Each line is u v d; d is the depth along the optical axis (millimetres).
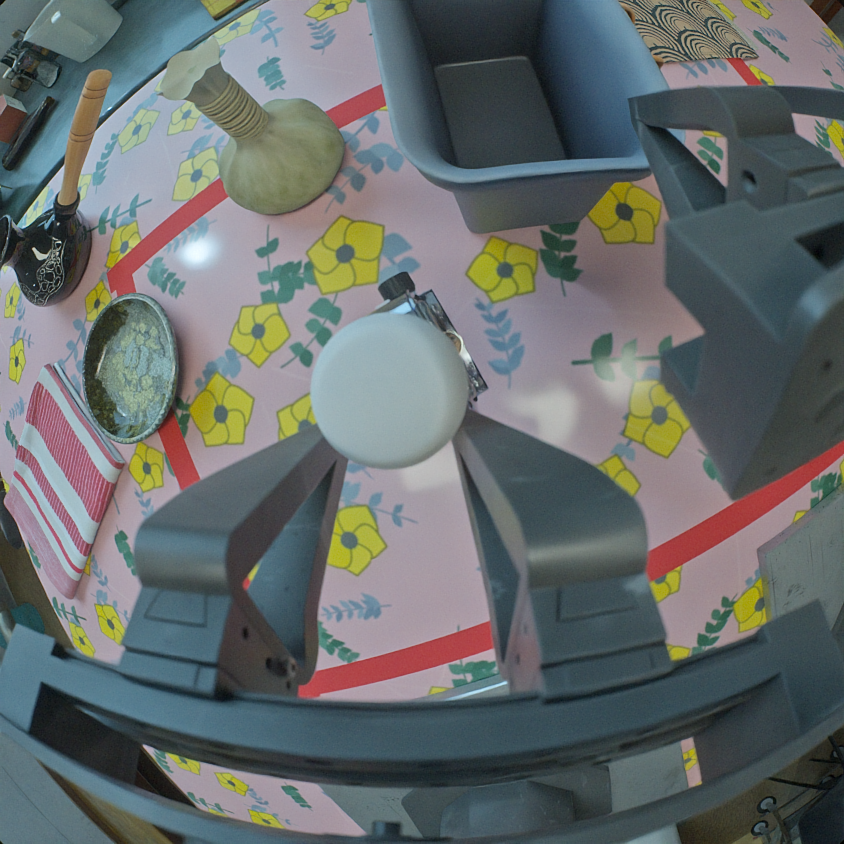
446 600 321
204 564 61
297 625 92
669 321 279
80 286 353
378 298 309
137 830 693
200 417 339
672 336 280
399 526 321
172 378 309
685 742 301
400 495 319
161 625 57
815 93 55
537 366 297
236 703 51
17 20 267
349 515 326
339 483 123
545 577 60
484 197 210
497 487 75
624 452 293
